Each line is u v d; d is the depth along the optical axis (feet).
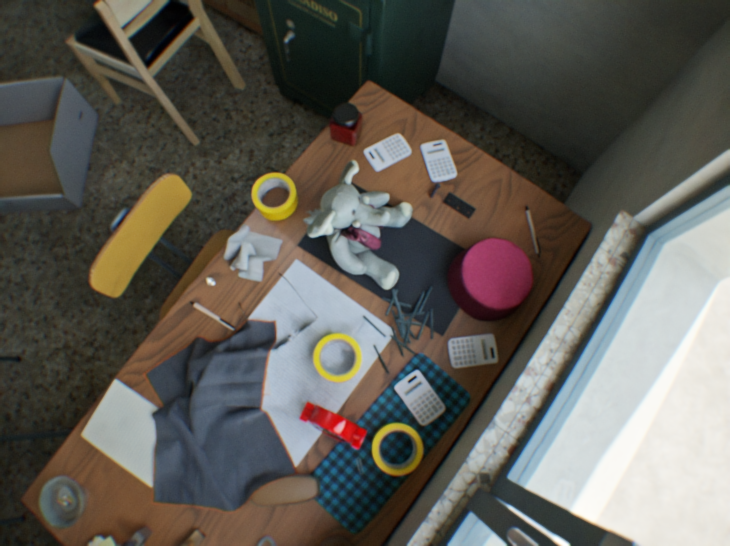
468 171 3.898
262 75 7.080
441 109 6.893
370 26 4.355
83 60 5.905
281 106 6.920
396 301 3.530
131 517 3.172
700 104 2.948
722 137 2.206
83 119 6.505
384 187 3.860
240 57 7.181
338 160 3.929
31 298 6.137
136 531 3.146
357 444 3.076
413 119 4.036
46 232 6.402
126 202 6.515
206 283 3.647
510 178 3.880
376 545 3.130
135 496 3.214
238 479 3.245
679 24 3.950
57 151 5.873
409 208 3.637
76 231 6.402
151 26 5.459
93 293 6.154
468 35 5.848
